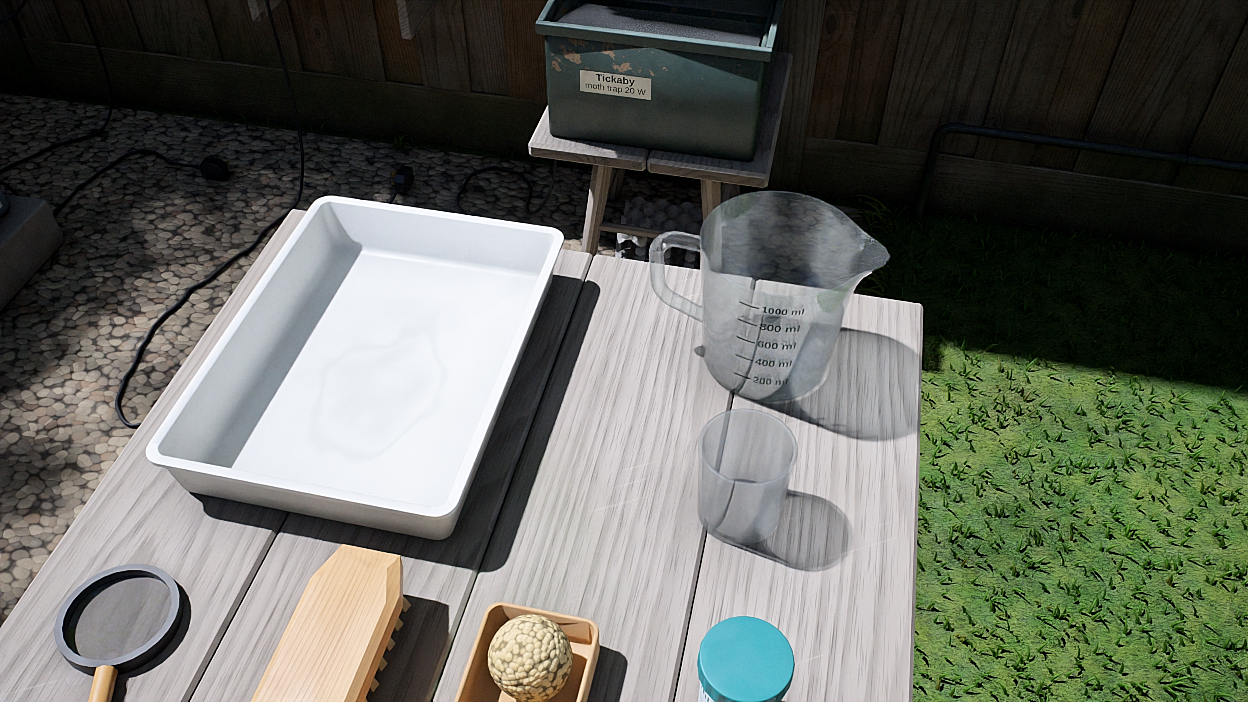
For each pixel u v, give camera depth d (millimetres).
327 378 841
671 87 1698
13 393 1861
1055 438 1825
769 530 750
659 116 1742
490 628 676
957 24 1958
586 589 713
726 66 1651
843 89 2104
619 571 724
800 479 782
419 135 2409
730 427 818
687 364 863
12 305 2021
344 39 2265
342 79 2341
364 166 2354
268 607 699
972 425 1850
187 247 2149
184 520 746
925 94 2074
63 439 1789
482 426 748
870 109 2130
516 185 2312
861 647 686
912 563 732
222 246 2153
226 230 2189
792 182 2281
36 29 2417
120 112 2495
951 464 1788
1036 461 1795
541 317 899
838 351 876
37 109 2501
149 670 665
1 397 1854
